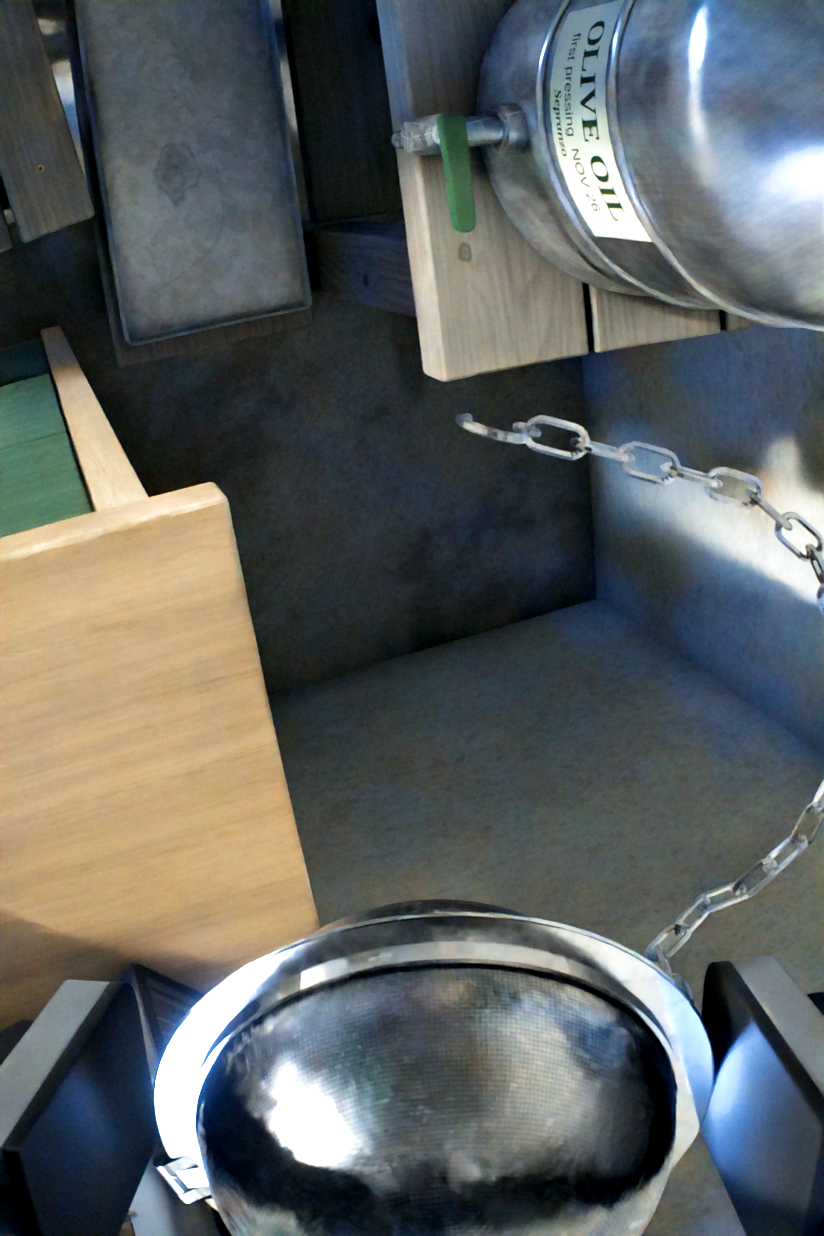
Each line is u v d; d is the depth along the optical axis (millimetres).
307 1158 78
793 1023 84
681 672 1314
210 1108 88
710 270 480
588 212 532
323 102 855
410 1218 74
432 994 85
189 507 355
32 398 704
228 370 1211
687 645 1329
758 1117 82
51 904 391
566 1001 87
